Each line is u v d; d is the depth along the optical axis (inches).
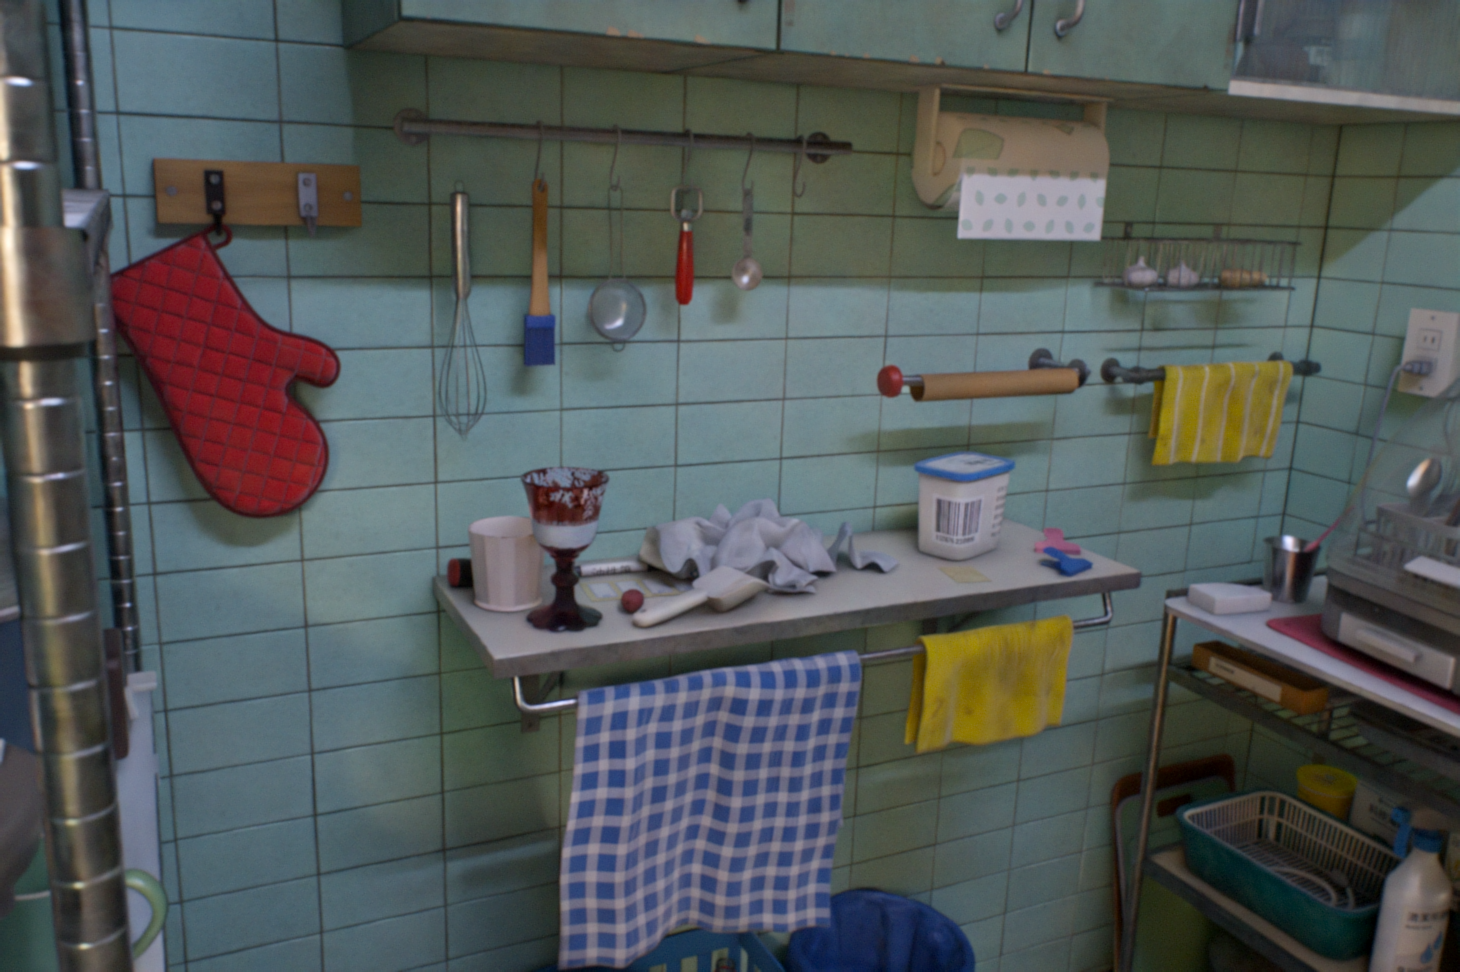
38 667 16.68
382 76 51.45
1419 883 59.96
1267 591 67.68
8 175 15.14
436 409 55.69
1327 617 60.23
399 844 59.82
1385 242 73.94
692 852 55.06
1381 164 73.81
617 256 57.72
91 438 49.85
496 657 47.83
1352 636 58.31
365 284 53.08
